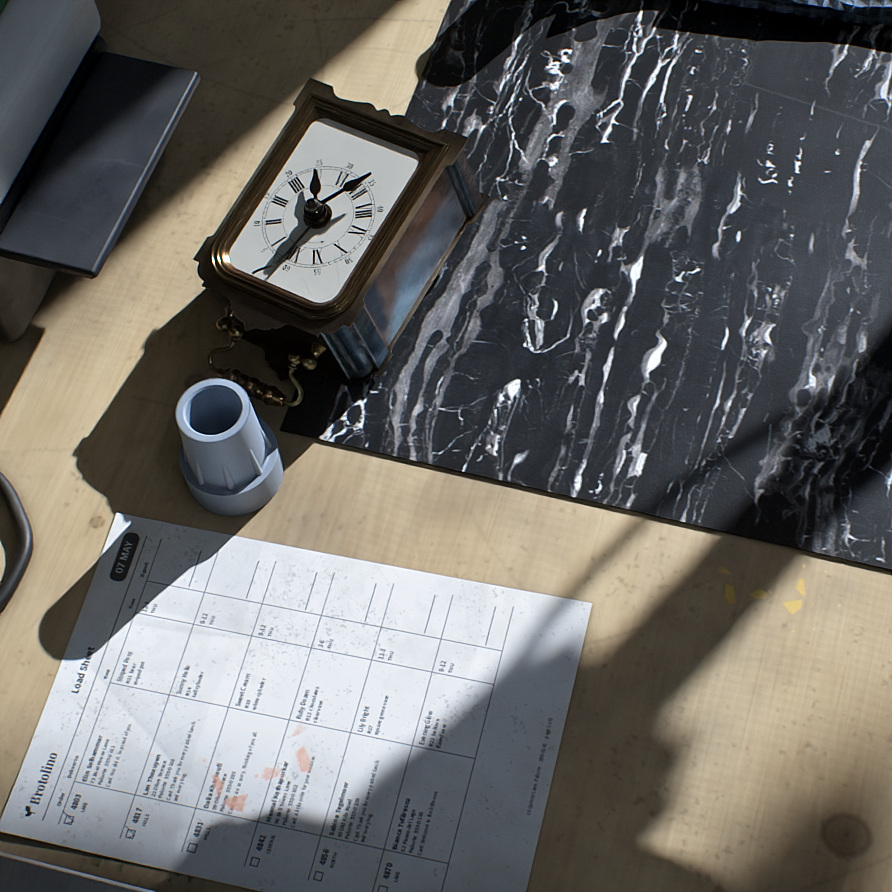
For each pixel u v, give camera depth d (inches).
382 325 30.72
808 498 29.64
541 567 29.42
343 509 30.20
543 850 27.11
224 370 30.81
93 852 27.55
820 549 29.17
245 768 28.06
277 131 34.29
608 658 28.56
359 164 30.61
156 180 33.92
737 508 29.64
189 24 35.79
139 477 30.78
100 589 29.76
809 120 33.47
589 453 30.34
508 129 33.86
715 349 31.17
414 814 27.51
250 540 30.01
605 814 27.32
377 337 30.55
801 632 28.54
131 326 32.32
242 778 27.99
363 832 27.43
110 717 28.64
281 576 29.65
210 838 27.55
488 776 27.73
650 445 30.33
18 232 30.04
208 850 27.46
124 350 32.08
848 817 27.04
